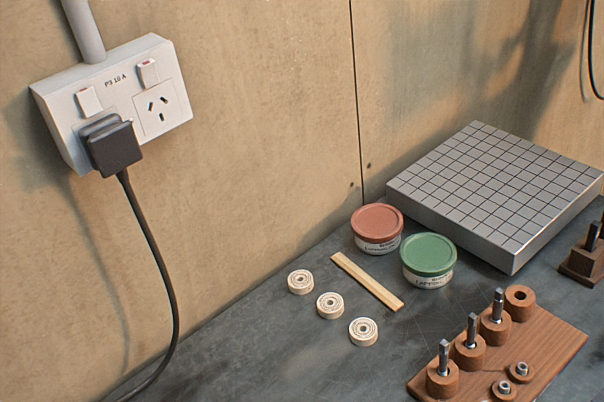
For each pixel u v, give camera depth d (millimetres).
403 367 636
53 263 555
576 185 746
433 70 828
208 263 696
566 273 701
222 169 645
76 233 558
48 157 506
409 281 722
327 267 762
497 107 999
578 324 649
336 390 625
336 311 691
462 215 732
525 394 582
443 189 773
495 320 615
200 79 575
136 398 650
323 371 645
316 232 812
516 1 893
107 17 487
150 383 655
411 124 850
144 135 519
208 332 706
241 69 603
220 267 713
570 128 1254
